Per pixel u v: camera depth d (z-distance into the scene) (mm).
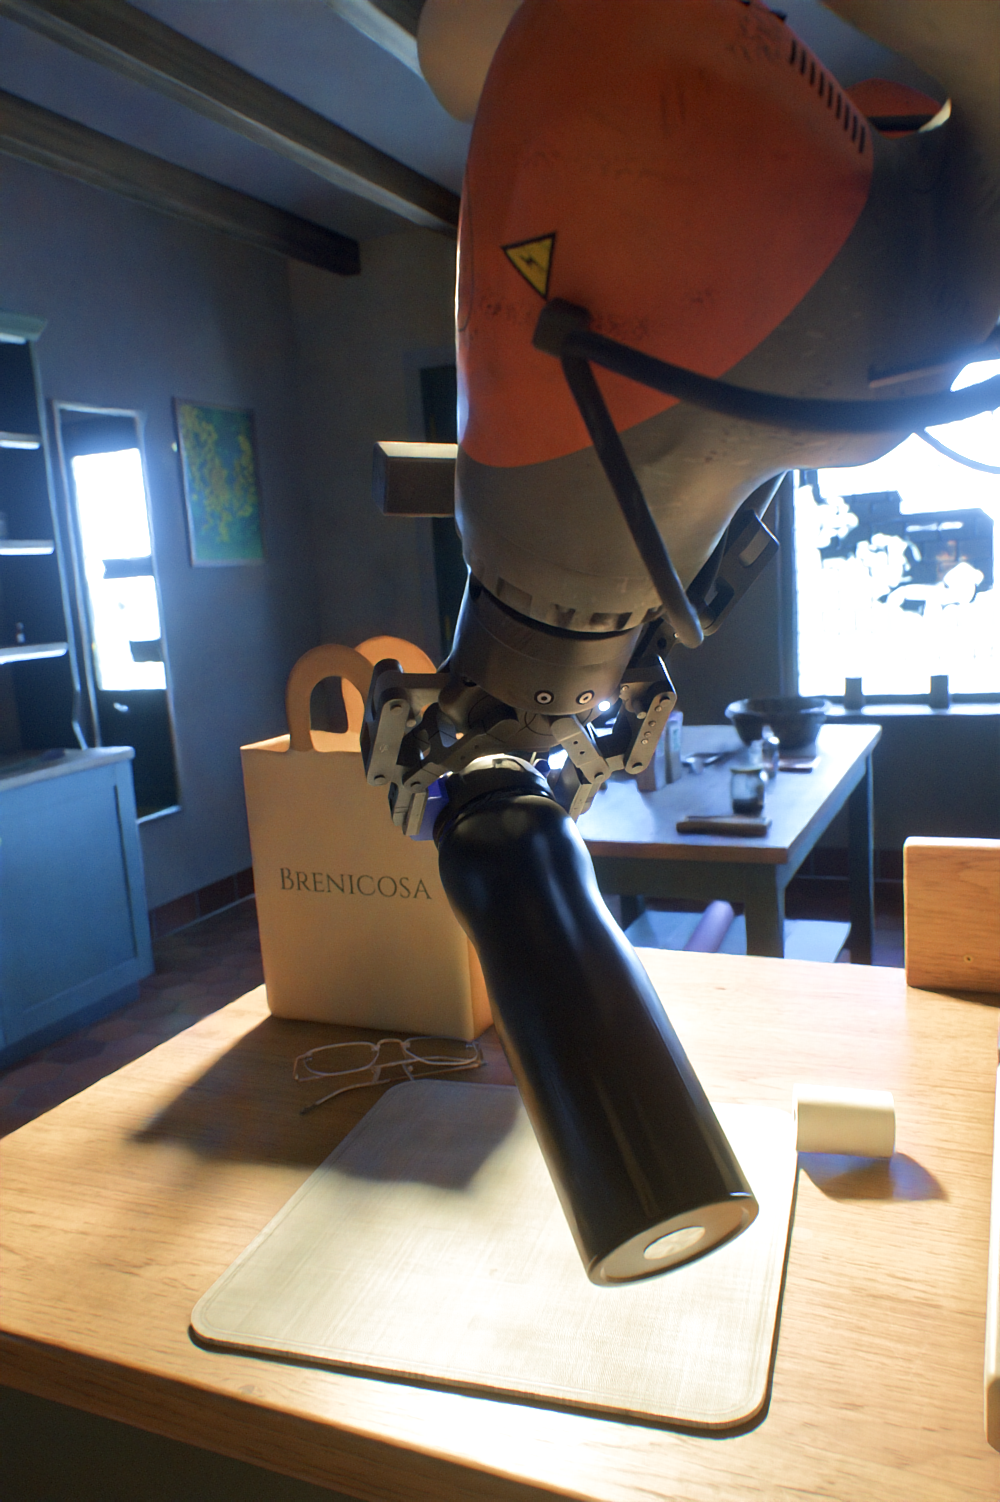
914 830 4400
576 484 370
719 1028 928
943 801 4338
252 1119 827
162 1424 568
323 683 5379
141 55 2848
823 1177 700
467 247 346
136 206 4248
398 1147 764
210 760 4643
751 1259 617
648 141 294
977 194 309
